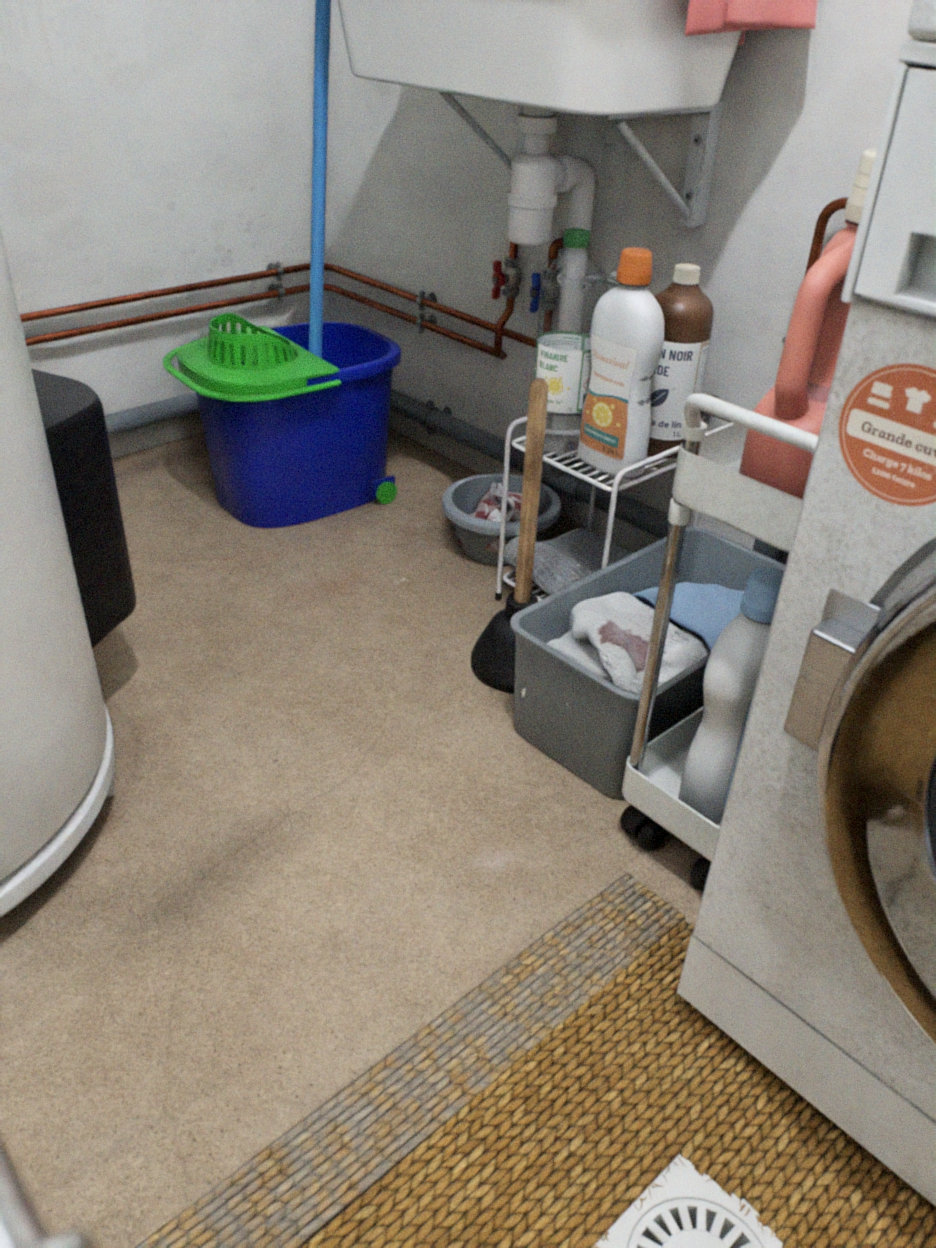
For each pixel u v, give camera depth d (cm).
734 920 84.0
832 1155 83.9
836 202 118.8
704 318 127.1
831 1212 80.0
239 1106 86.1
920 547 59.3
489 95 115.4
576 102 107.3
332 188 196.5
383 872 108.9
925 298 53.6
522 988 96.6
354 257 199.1
